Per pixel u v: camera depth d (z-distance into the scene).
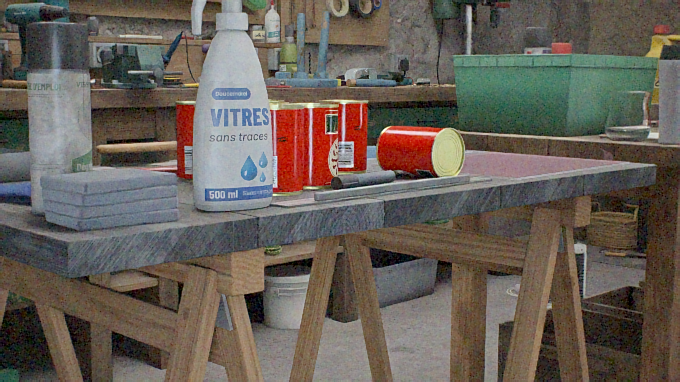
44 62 0.944
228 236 0.953
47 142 0.954
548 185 1.360
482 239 1.546
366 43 4.284
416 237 1.646
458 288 2.147
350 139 1.385
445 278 4.256
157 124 2.811
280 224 1.001
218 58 0.996
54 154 0.956
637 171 1.543
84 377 2.770
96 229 0.891
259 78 1.022
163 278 2.880
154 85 2.750
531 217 1.499
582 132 1.954
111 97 2.637
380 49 4.407
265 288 3.402
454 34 4.775
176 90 2.787
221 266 0.987
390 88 3.446
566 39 5.528
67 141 0.958
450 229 1.596
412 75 4.590
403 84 4.073
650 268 1.799
